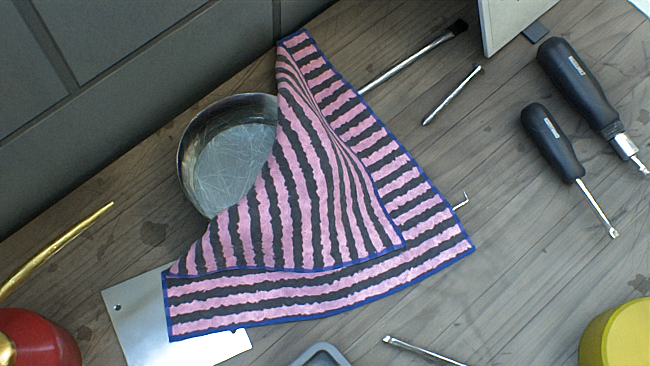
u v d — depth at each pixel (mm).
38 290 601
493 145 680
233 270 612
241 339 597
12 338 500
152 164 648
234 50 669
